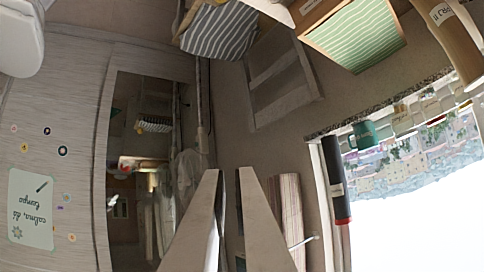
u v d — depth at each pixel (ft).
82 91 3.351
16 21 1.428
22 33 1.637
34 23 1.639
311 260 1.993
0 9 1.148
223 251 3.472
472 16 0.725
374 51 1.496
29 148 2.328
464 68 0.556
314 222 2.142
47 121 2.718
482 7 0.585
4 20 1.302
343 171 1.987
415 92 1.261
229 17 2.604
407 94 1.329
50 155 2.555
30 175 2.174
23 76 2.396
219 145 4.425
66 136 2.869
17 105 2.382
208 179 0.281
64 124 2.918
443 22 0.641
